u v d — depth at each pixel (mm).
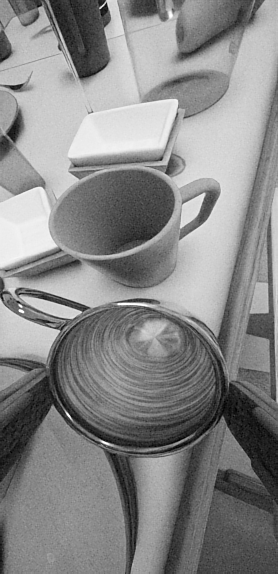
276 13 224
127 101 253
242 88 208
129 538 100
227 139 196
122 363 141
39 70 339
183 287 167
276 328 155
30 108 313
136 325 167
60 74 317
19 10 894
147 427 73
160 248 90
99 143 205
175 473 133
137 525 114
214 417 52
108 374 120
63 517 120
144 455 54
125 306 68
